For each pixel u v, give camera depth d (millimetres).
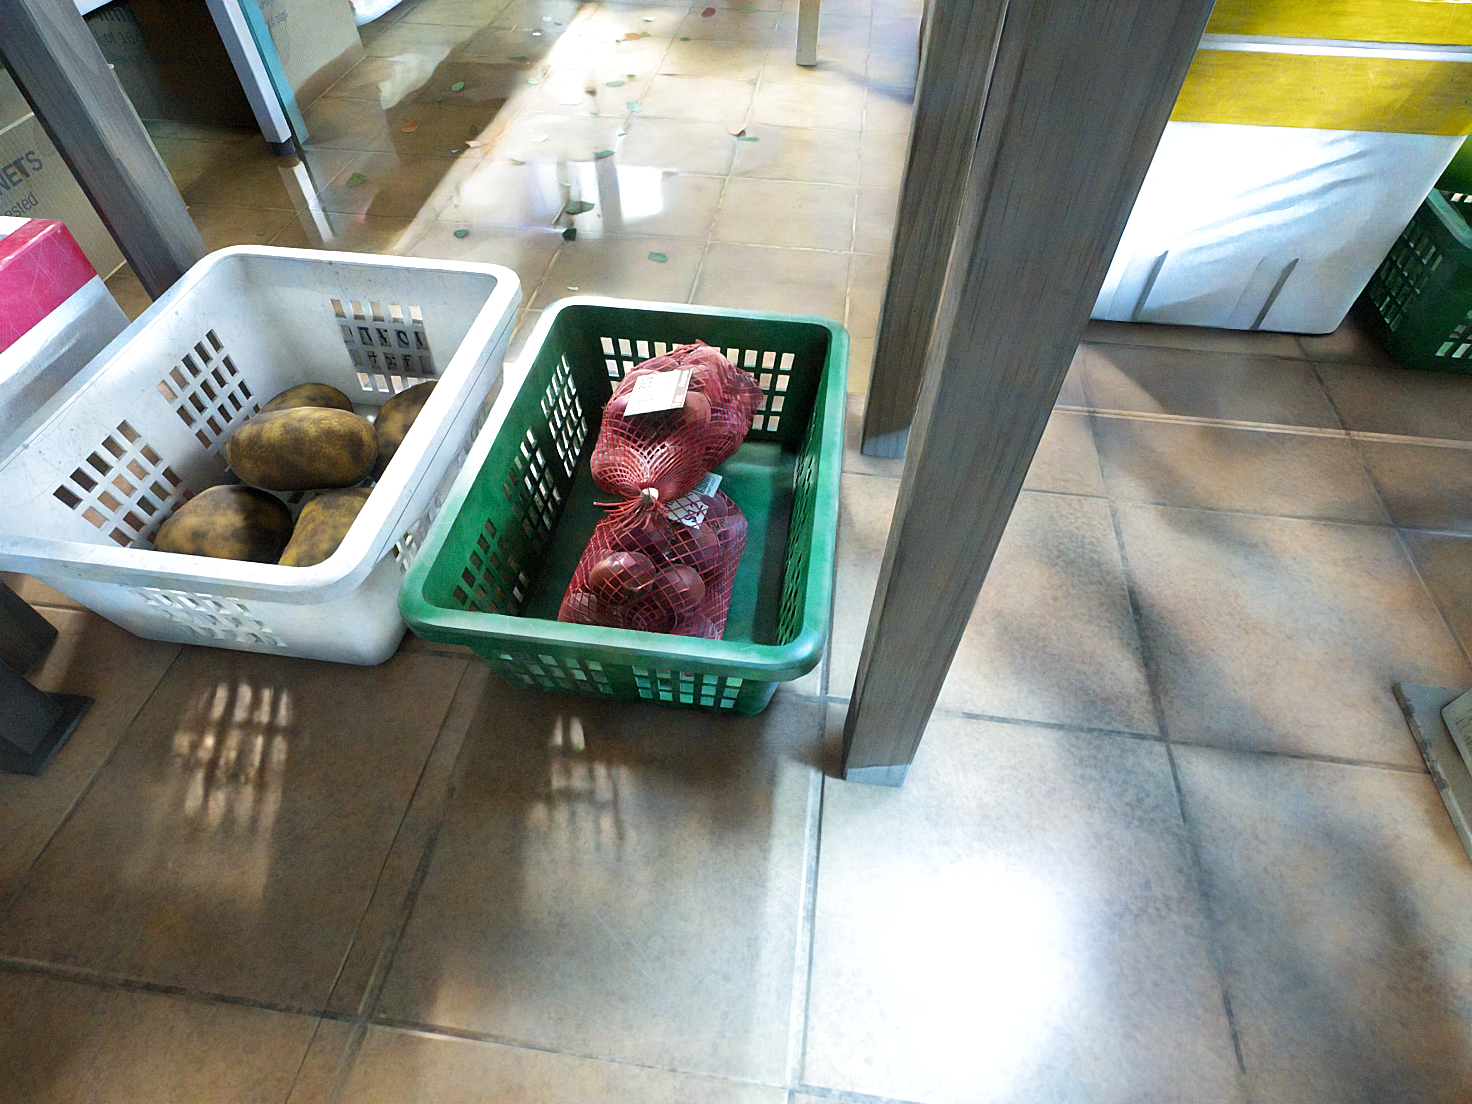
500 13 1731
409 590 406
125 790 441
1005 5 386
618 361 599
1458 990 383
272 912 401
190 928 396
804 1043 366
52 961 385
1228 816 437
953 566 295
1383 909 406
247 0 1160
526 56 1568
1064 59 167
